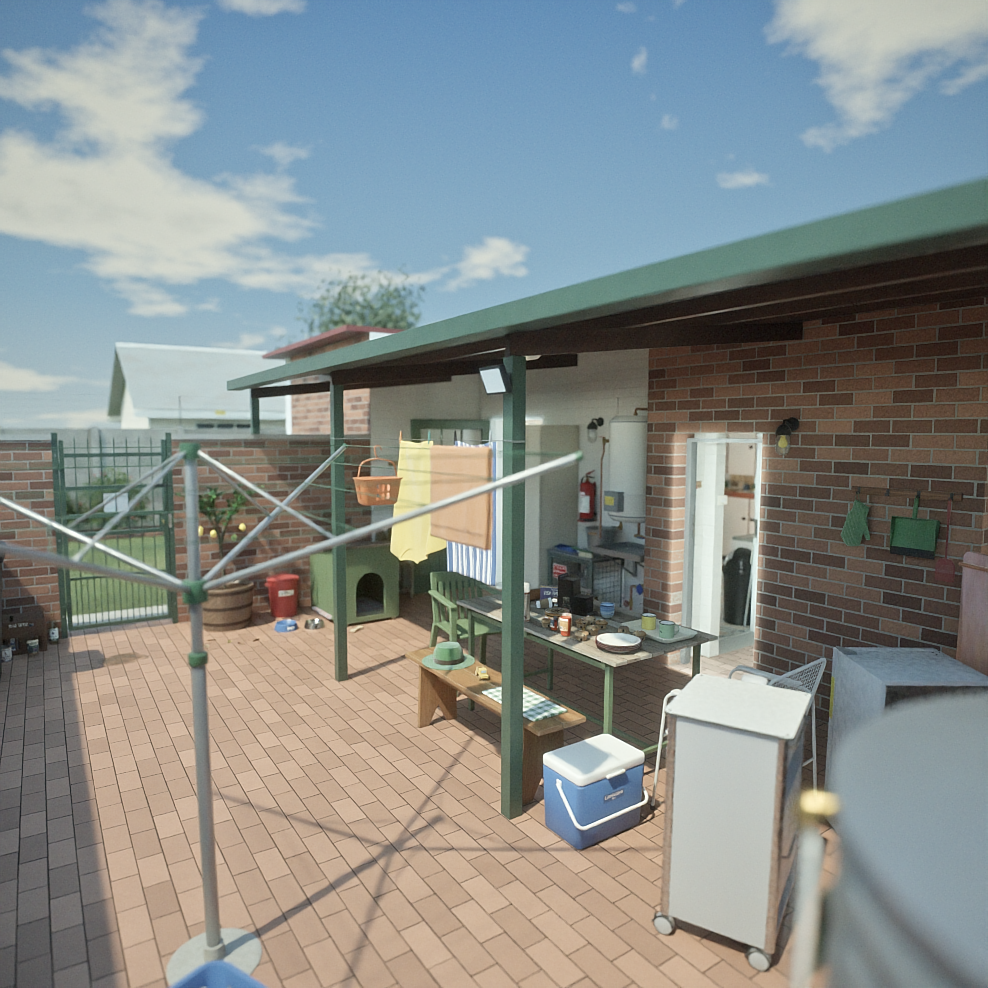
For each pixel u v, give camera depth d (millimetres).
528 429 6696
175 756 3816
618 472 5751
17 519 5732
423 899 2646
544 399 7281
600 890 2703
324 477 7279
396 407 7699
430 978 2244
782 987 2190
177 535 6484
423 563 7842
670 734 2377
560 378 7045
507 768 3210
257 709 4503
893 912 588
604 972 2271
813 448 4302
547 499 6658
